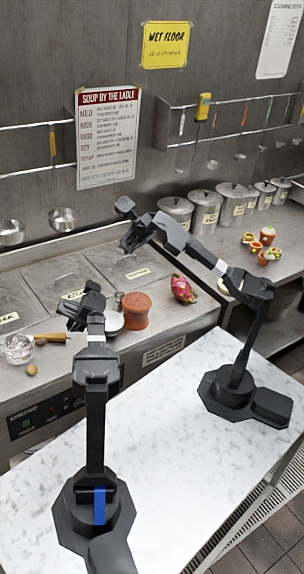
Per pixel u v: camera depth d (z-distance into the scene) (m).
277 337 2.289
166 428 1.222
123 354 1.352
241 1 1.559
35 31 1.224
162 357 1.508
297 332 2.332
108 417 1.239
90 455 0.877
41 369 1.242
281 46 1.794
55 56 1.296
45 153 1.463
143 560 0.947
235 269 1.080
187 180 1.943
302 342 2.557
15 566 0.921
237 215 1.976
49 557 0.939
